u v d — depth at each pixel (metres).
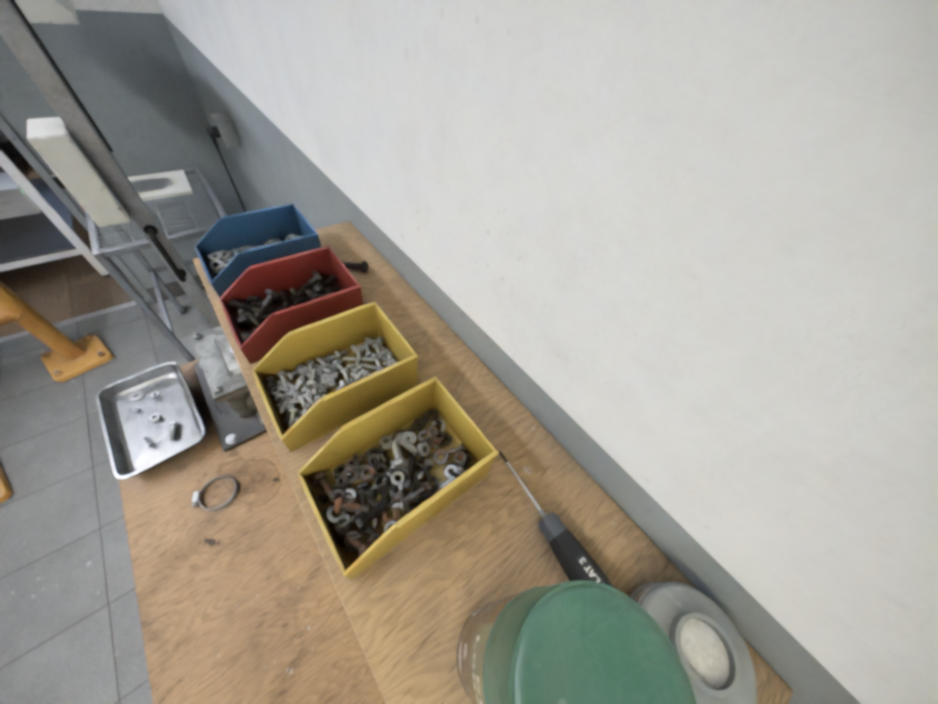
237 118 1.064
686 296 0.202
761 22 0.134
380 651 0.250
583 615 0.115
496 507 0.325
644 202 0.199
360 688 0.491
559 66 0.204
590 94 0.197
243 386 0.652
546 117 0.225
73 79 1.352
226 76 0.936
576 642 0.111
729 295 0.184
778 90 0.138
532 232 0.279
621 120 0.190
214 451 0.684
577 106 0.206
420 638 0.257
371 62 0.358
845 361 0.157
